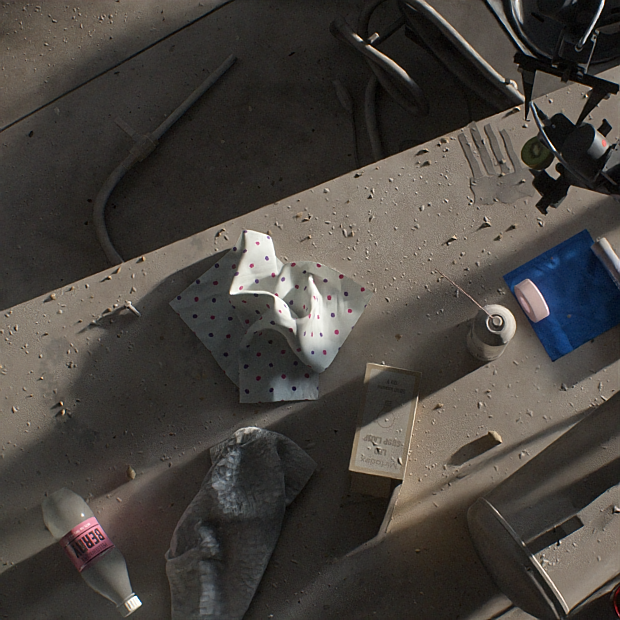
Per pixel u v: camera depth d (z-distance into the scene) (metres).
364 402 2.159
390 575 2.200
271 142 3.244
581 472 2.011
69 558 2.209
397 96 3.202
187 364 2.263
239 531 2.183
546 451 2.081
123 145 3.246
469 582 2.196
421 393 2.251
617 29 2.087
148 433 2.243
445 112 3.253
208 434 2.242
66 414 2.250
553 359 2.258
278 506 2.190
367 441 2.148
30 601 2.198
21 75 3.279
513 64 3.047
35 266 3.196
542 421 2.241
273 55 3.282
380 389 2.162
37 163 3.240
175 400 2.253
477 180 2.313
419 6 3.046
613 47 3.129
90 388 2.257
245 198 3.220
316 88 3.266
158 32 3.295
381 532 2.212
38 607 2.196
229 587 2.187
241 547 2.177
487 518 2.024
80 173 3.235
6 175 3.236
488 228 2.299
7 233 3.211
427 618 2.187
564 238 2.294
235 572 2.182
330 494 2.223
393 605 2.191
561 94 2.339
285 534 2.213
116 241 3.205
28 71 3.281
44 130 3.254
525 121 2.331
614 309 2.271
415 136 3.243
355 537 2.211
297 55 3.281
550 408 2.244
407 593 2.194
